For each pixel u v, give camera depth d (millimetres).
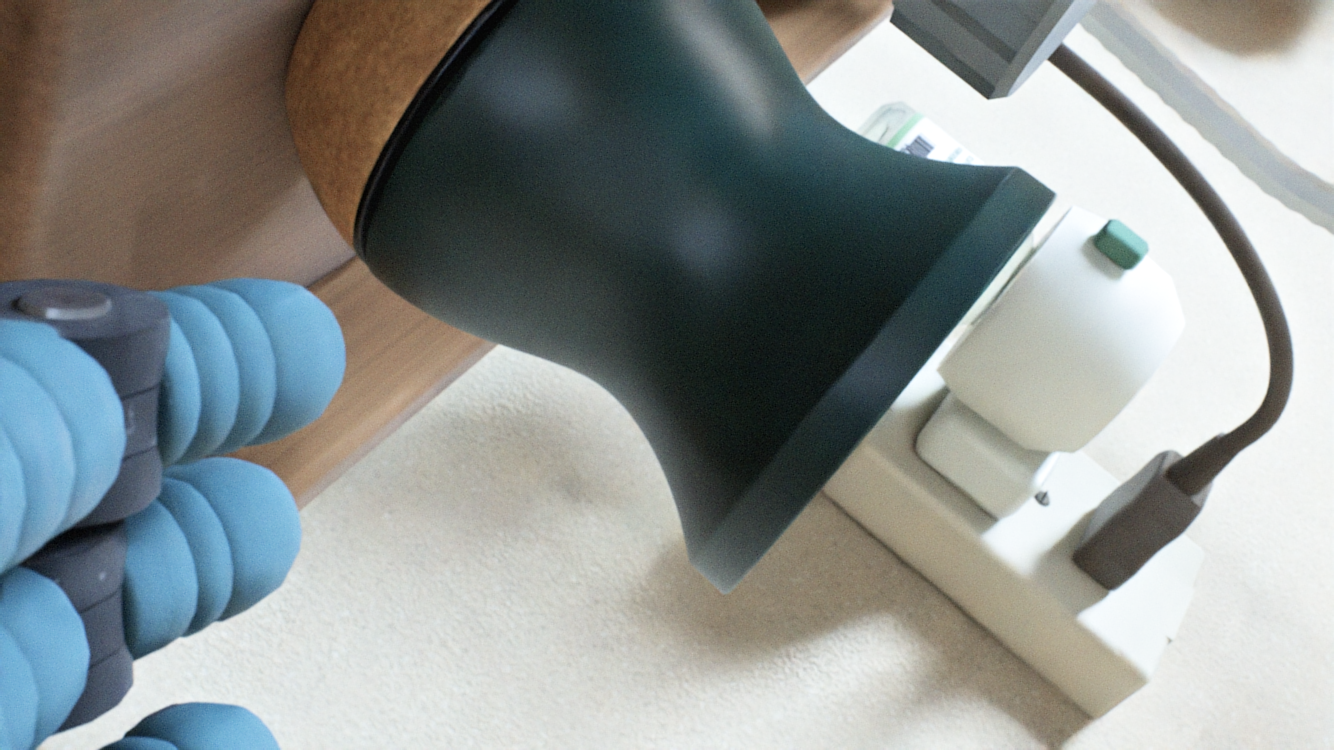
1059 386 363
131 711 306
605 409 405
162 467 97
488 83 220
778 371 218
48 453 81
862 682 387
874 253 220
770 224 226
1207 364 534
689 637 373
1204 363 534
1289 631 468
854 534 416
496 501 373
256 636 327
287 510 114
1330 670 465
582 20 222
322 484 300
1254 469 509
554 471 386
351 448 304
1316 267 605
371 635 338
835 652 389
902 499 404
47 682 94
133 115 217
